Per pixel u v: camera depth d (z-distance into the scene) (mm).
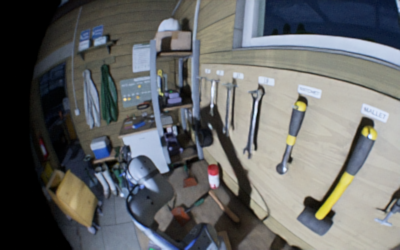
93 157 1200
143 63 1521
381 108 168
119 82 1353
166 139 1087
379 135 176
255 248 436
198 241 265
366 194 194
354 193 221
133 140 1306
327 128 272
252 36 492
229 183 792
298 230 374
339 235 238
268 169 455
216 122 706
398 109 137
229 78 537
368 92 186
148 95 1728
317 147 299
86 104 929
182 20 1065
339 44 255
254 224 572
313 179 317
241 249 429
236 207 673
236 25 485
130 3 952
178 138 1263
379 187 168
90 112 1037
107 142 1312
